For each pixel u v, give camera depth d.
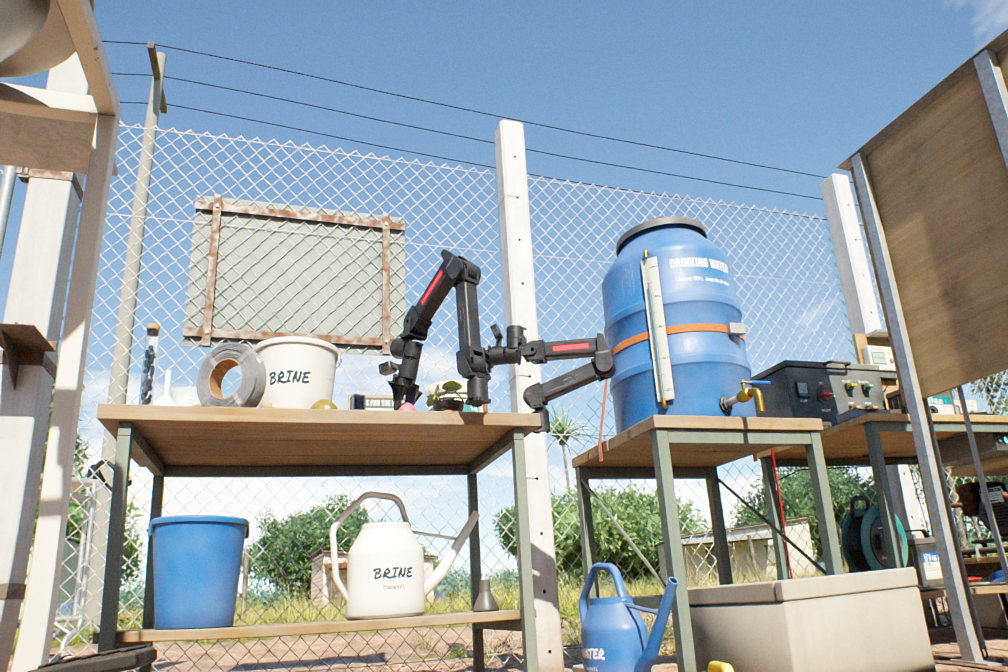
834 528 2.178
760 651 1.707
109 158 0.871
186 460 2.095
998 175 1.911
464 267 1.956
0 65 0.830
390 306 2.945
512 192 3.145
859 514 2.602
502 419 1.945
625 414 2.409
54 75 2.617
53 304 2.395
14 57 0.819
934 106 2.117
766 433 2.207
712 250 2.455
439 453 2.241
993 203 1.921
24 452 2.210
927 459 2.066
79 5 0.723
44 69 0.839
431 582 2.014
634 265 2.470
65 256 2.502
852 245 3.732
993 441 2.588
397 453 2.197
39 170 2.490
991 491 3.036
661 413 2.287
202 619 1.721
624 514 35.346
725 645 1.846
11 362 2.213
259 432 1.832
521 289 3.006
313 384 2.053
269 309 2.778
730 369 2.322
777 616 1.655
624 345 2.445
